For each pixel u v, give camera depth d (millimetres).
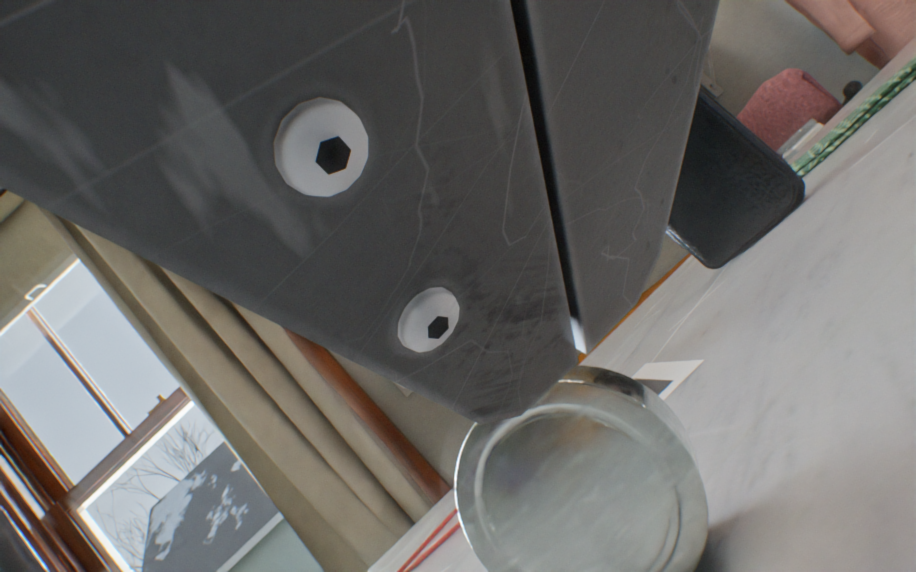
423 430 1318
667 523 102
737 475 123
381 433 1308
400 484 1119
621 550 105
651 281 1313
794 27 1359
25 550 345
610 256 62
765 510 103
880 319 130
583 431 106
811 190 359
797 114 1008
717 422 158
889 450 89
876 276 153
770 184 346
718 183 360
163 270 1208
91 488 1412
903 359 108
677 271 644
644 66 51
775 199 347
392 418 1329
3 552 339
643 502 103
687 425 177
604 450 105
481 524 115
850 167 316
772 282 241
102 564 1380
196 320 1225
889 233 173
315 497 1103
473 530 115
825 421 112
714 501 122
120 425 1474
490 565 115
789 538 91
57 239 1485
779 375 151
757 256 320
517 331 57
